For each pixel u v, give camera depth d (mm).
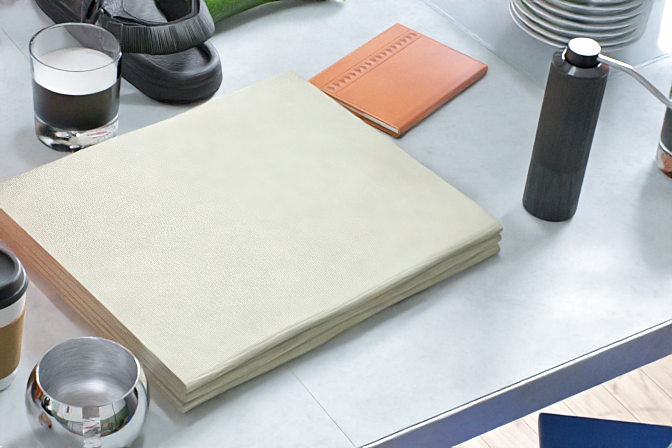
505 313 1344
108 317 1258
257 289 1288
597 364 1326
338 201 1387
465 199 1407
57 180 1376
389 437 1221
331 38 1656
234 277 1297
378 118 1530
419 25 1692
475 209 1398
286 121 1474
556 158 1405
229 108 1482
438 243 1356
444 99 1573
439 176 1486
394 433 1225
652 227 1456
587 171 1514
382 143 1462
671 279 1400
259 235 1342
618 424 1420
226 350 1231
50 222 1330
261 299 1279
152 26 1512
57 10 1611
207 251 1319
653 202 1485
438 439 1257
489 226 1382
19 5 1648
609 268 1404
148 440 1195
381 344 1300
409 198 1402
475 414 1266
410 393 1259
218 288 1285
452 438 1268
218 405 1230
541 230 1437
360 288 1302
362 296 1297
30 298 1305
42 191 1362
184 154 1421
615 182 1504
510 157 1520
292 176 1409
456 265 1372
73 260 1295
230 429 1211
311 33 1660
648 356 1365
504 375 1285
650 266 1411
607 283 1388
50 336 1272
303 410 1234
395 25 1665
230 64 1600
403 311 1334
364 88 1568
